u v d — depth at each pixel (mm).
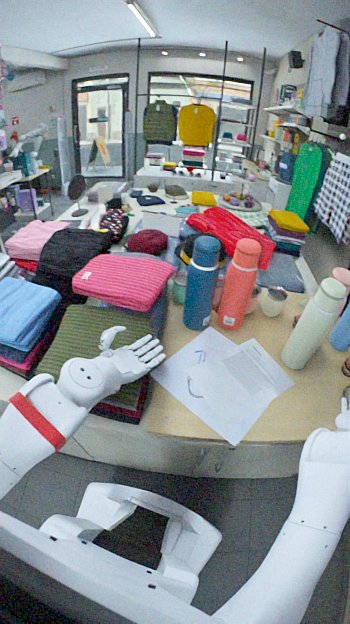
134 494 802
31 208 2998
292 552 164
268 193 2360
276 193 2080
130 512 578
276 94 2344
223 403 660
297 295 1047
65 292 928
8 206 2799
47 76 2931
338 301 559
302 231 1285
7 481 229
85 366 396
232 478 1122
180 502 1021
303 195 1610
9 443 254
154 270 747
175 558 270
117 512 568
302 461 268
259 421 621
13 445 256
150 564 241
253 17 1229
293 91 1810
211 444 612
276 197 2106
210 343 822
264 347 820
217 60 2726
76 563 80
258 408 650
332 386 701
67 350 607
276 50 2039
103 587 61
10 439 258
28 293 719
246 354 794
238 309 800
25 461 258
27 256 1088
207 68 2852
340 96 945
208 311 808
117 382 445
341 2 484
